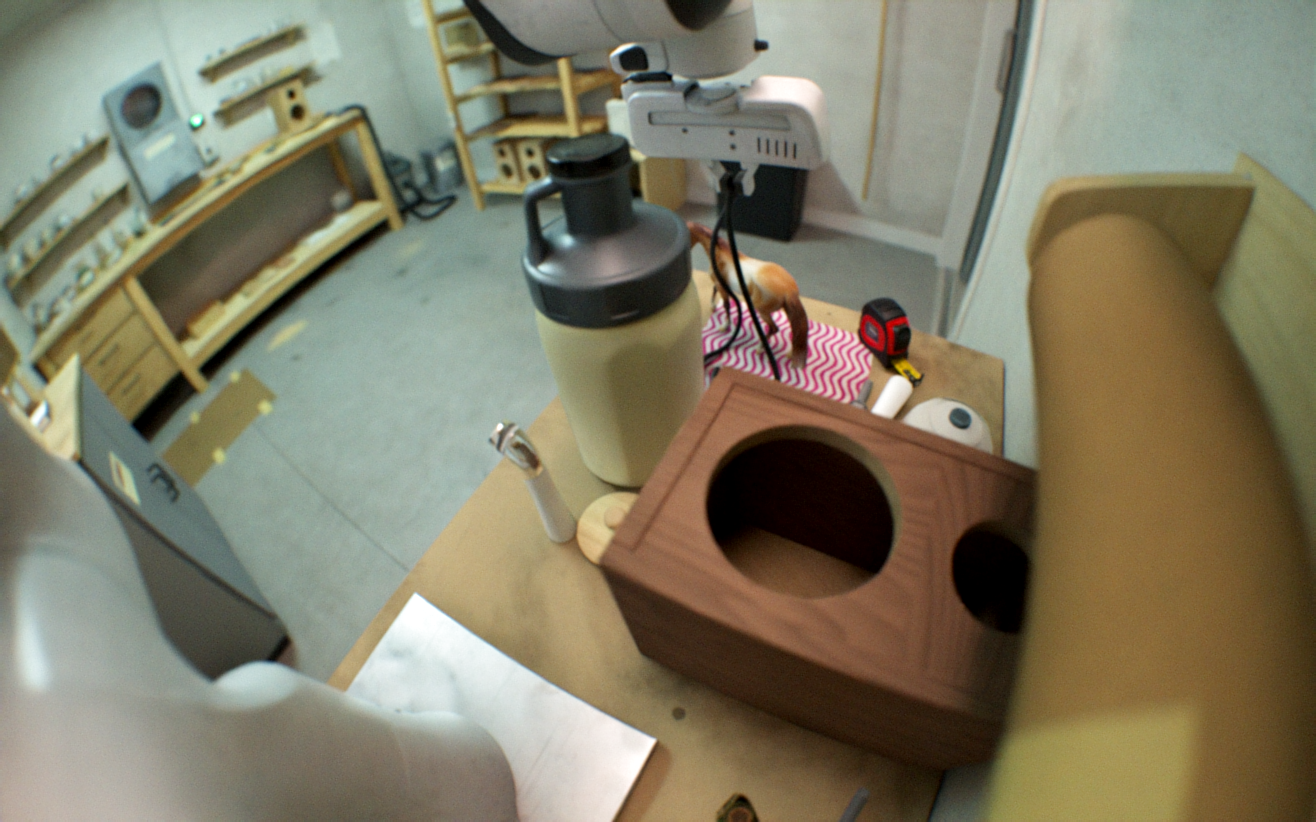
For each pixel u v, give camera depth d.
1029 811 0.056
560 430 0.587
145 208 1.656
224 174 1.969
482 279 2.314
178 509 0.969
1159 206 0.138
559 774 0.320
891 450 0.290
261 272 2.369
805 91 0.347
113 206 1.449
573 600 0.442
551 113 2.688
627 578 0.250
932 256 2.180
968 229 1.904
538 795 0.308
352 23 2.351
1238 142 0.113
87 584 0.073
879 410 0.521
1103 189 0.154
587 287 0.330
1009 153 0.748
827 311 0.703
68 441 0.504
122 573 0.098
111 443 0.747
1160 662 0.051
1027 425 0.452
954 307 1.894
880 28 1.563
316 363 2.012
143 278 1.792
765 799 0.308
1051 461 0.120
